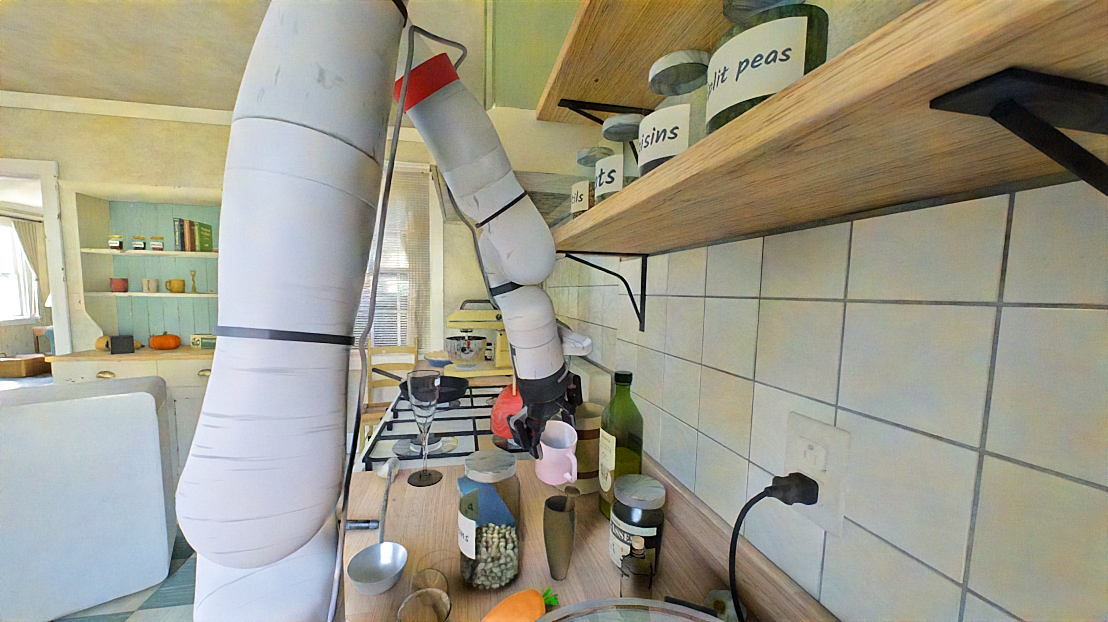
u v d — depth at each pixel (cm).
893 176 25.2
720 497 55.5
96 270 243.3
